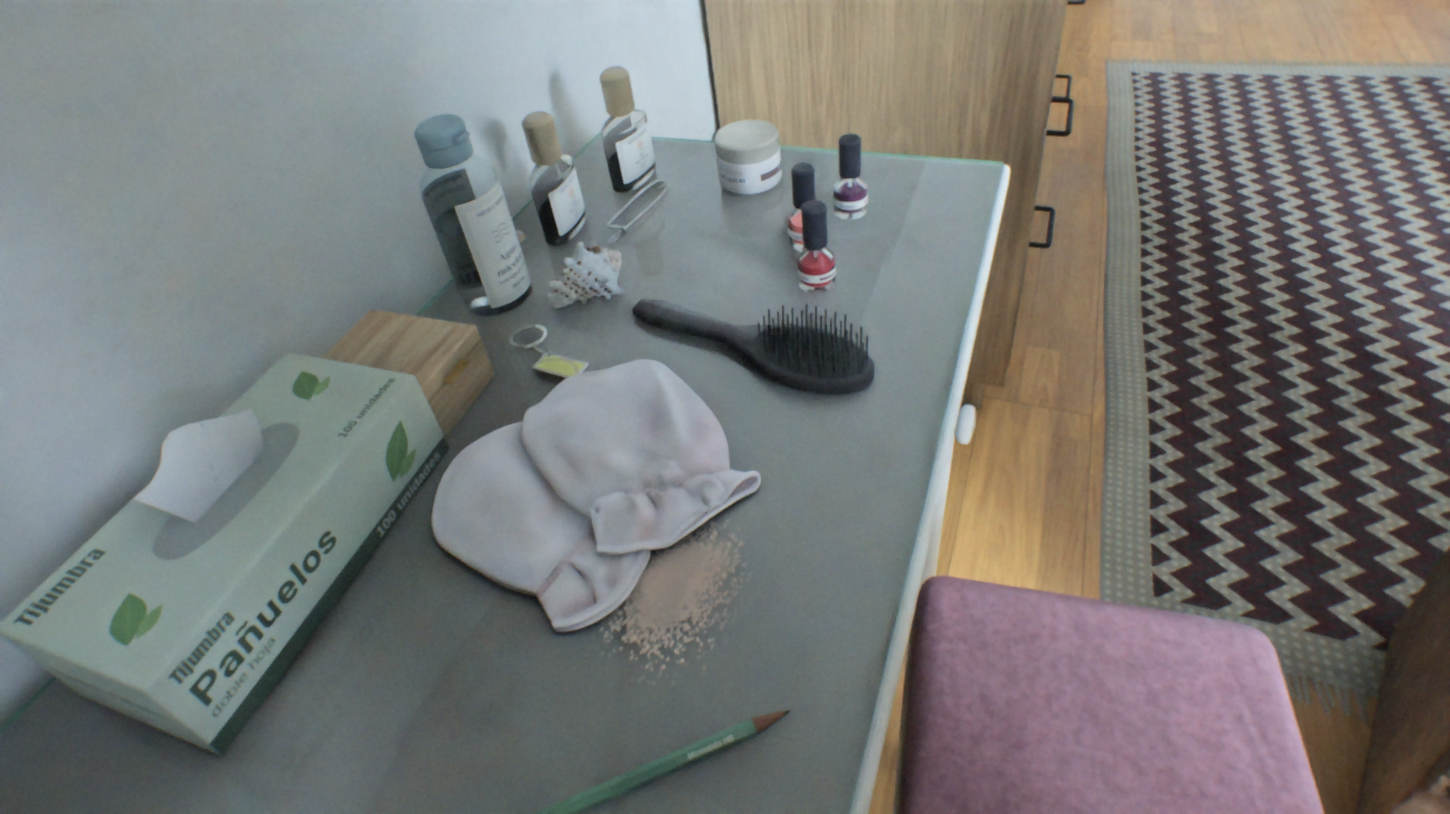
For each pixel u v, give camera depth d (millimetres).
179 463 427
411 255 700
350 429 476
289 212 578
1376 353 1451
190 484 429
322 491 445
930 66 1074
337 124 605
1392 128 2015
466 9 716
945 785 595
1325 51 2395
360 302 654
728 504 480
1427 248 1651
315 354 619
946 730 625
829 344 558
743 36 1155
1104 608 685
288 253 583
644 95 1053
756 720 373
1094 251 1802
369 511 483
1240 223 1802
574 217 740
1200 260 1723
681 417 515
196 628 381
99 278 465
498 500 488
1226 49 2499
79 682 410
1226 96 2262
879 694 387
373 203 651
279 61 551
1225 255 1724
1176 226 1826
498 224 622
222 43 512
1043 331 1624
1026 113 1061
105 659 375
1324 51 2396
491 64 760
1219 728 599
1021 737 613
